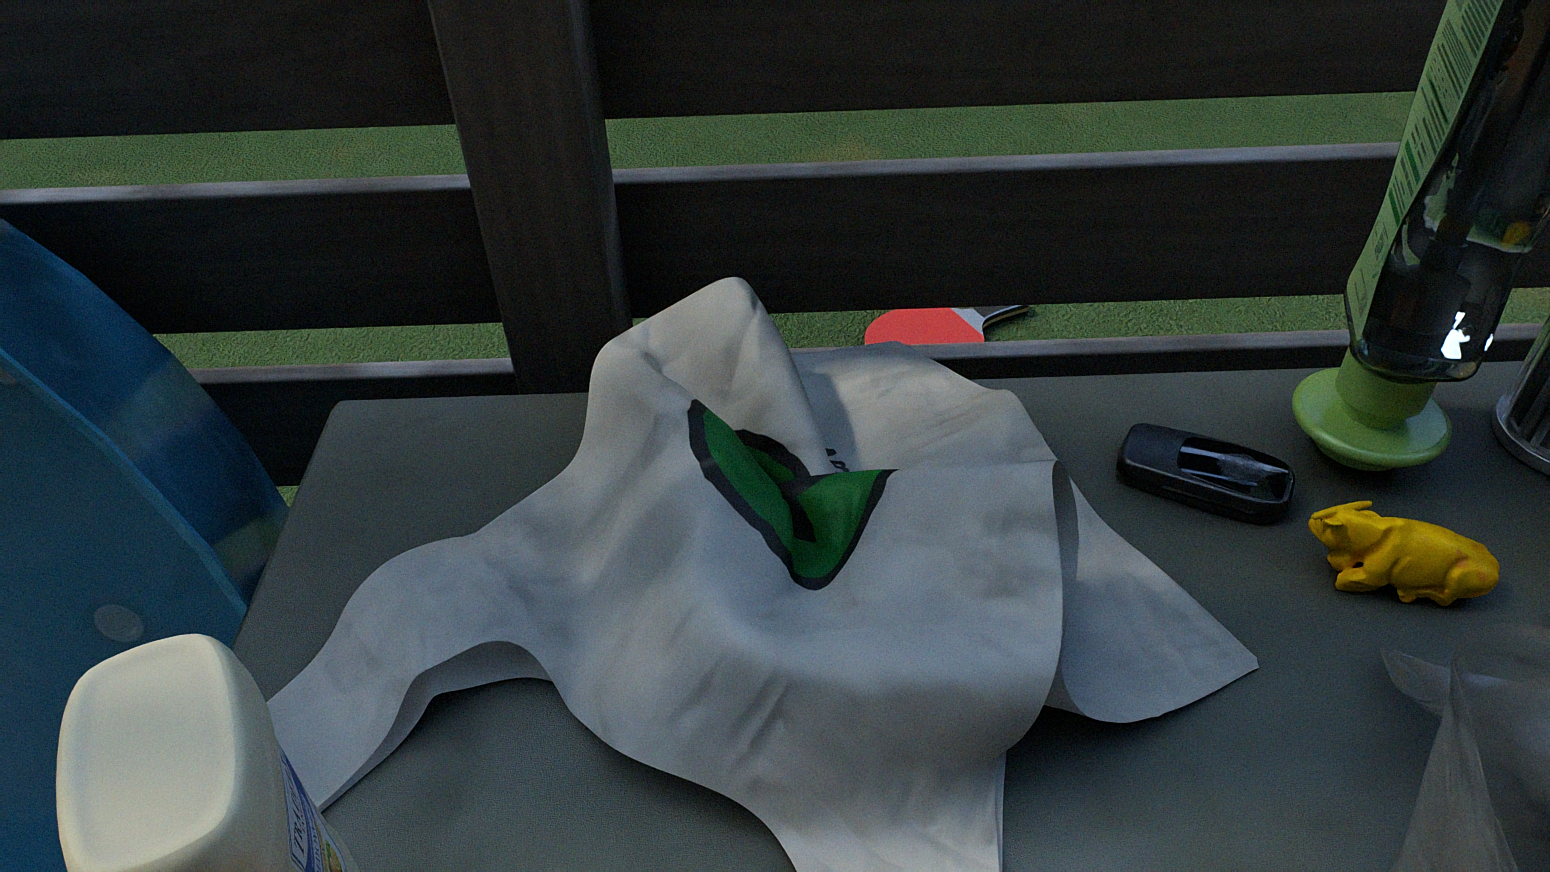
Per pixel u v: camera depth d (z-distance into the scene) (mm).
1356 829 381
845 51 583
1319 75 596
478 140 543
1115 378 566
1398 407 482
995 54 585
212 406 653
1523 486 501
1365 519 443
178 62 580
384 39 574
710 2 564
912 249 665
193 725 255
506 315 614
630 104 600
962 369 728
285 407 739
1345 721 413
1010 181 636
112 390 556
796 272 675
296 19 566
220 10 563
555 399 566
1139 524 490
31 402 678
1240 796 392
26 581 746
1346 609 452
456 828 391
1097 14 572
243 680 269
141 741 252
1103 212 650
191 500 564
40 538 728
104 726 255
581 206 569
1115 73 593
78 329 570
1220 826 384
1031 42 581
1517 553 471
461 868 380
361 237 653
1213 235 662
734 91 596
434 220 646
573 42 514
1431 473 509
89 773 246
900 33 577
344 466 533
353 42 575
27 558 736
